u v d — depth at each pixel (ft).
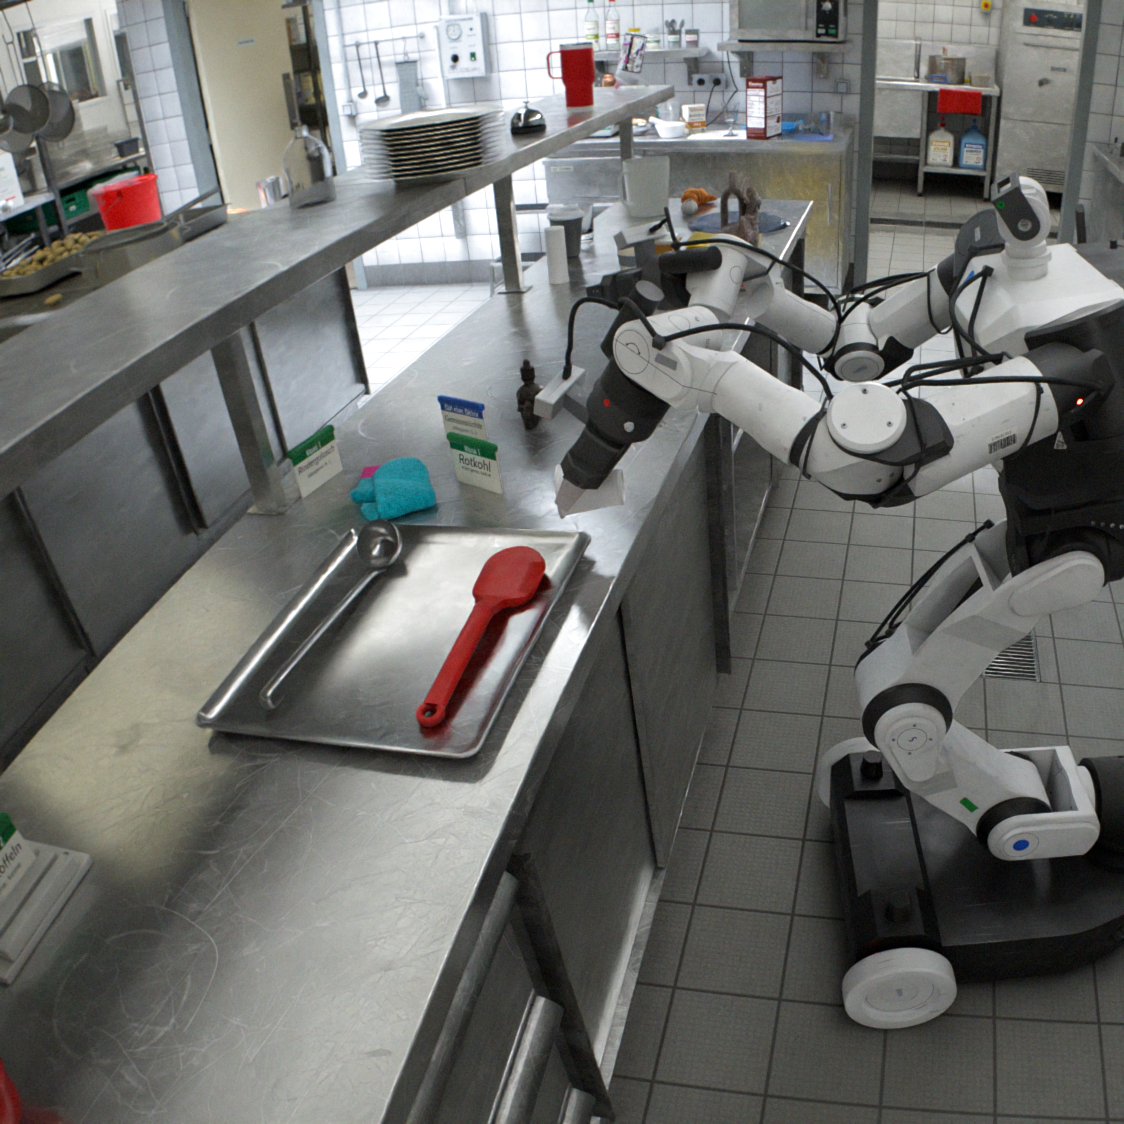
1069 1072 5.337
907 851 5.841
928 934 5.317
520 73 14.355
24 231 18.379
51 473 6.509
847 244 15.174
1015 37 20.129
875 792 6.161
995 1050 5.459
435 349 6.053
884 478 3.216
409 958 2.470
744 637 8.494
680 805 6.036
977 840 6.011
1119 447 3.219
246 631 3.596
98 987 2.289
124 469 7.392
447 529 4.103
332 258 3.801
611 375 3.377
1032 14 19.710
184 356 2.968
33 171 17.290
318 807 2.881
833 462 3.093
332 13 13.631
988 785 5.390
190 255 3.855
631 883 5.158
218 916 2.524
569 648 3.541
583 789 4.175
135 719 3.166
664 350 3.139
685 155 13.413
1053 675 8.183
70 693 7.219
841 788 6.246
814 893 6.358
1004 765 5.586
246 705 3.235
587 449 3.596
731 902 6.282
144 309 3.185
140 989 2.303
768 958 5.949
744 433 9.194
